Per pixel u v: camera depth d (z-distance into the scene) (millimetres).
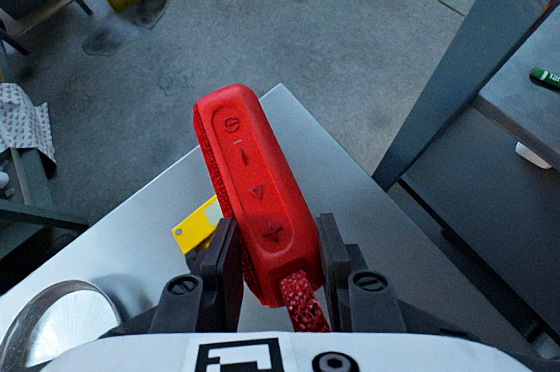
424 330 84
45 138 1534
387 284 96
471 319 343
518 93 356
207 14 1770
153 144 1440
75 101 1638
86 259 445
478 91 322
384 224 401
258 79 1509
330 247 112
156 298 406
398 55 1439
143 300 408
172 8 1842
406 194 1038
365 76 1418
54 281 438
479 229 621
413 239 388
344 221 411
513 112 327
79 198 1376
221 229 134
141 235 447
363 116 1330
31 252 1299
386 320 81
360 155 1256
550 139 309
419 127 402
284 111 501
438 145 710
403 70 1399
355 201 420
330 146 461
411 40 1464
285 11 1681
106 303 403
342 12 1612
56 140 1543
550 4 194
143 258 432
